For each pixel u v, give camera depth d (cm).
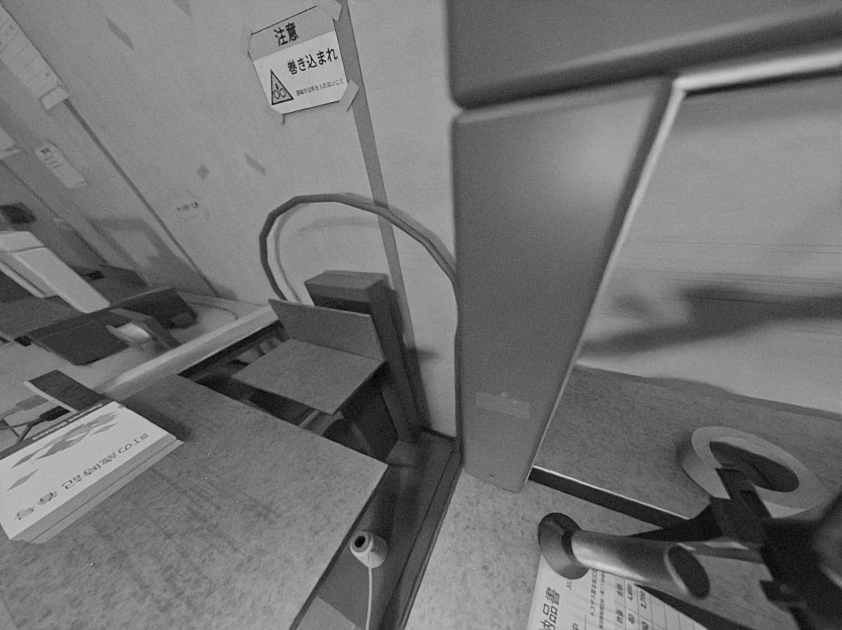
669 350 47.4
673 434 40.9
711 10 7.1
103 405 45.7
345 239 60.8
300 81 42.3
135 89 56.7
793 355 40.1
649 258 39.3
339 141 46.4
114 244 116.9
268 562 27.4
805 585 11.4
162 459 39.0
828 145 26.7
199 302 105.1
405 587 68.2
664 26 7.5
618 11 7.7
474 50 9.4
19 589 27.0
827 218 29.9
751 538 17.0
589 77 8.9
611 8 7.7
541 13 8.2
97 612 25.0
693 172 31.7
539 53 8.8
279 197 60.5
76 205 106.3
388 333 65.9
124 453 36.7
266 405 118.7
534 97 10.1
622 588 26.6
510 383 20.5
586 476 36.4
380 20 34.0
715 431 36.5
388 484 90.1
